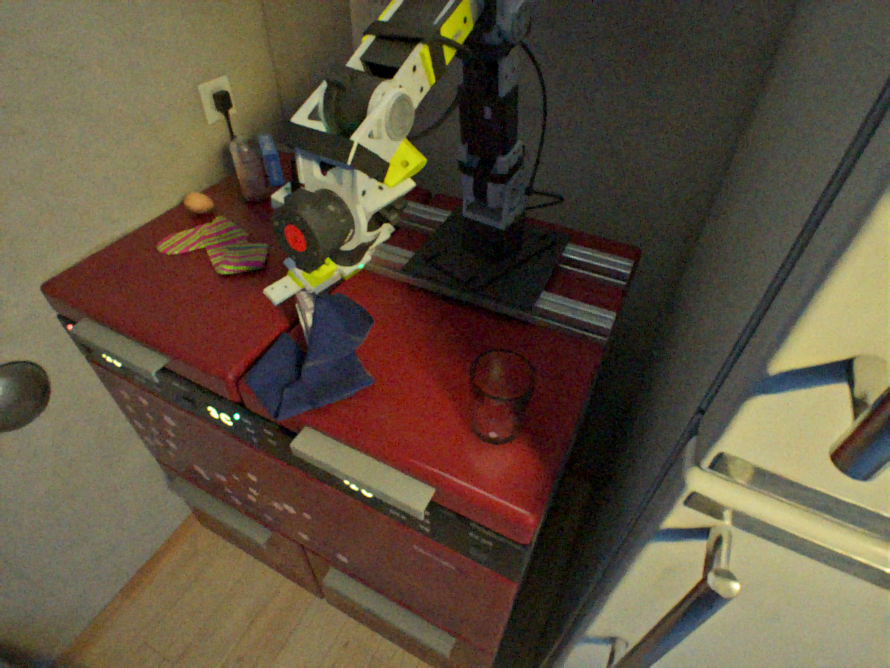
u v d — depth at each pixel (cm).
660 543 44.0
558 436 65.4
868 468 22.6
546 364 74.5
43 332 95.1
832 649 41.9
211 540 151.8
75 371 103.6
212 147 116.1
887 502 30.4
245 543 135.1
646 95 90.2
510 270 83.1
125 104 95.0
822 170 29.1
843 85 30.8
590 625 61.4
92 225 97.0
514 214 79.9
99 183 95.5
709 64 82.9
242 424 79.6
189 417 90.2
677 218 101.3
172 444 107.0
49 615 116.7
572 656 70.3
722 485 37.0
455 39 48.2
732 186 71.6
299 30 114.8
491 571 70.4
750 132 72.8
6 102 78.1
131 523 131.1
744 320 35.4
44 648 118.3
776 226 35.8
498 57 57.4
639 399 100.0
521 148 71.9
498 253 82.0
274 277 88.5
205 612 137.2
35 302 92.0
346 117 44.9
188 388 81.1
